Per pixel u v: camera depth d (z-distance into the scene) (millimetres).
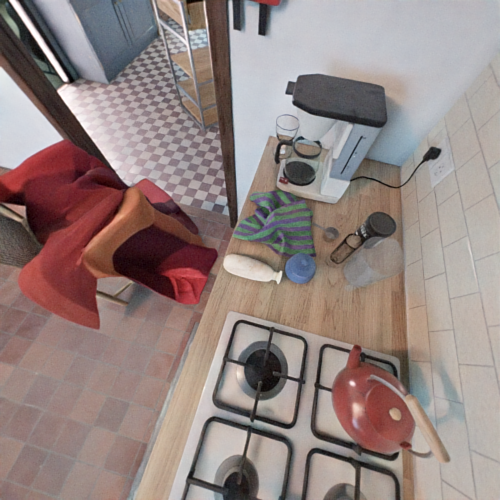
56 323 1400
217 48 721
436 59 622
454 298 515
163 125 2293
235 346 581
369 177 899
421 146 823
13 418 1182
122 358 1340
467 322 468
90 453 1141
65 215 1091
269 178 859
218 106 898
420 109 739
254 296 649
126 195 979
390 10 564
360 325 633
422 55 622
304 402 536
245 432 503
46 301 901
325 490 469
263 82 790
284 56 707
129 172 1985
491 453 368
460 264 523
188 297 1488
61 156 1080
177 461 478
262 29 644
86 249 891
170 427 503
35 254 994
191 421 510
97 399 1243
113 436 1177
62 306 963
